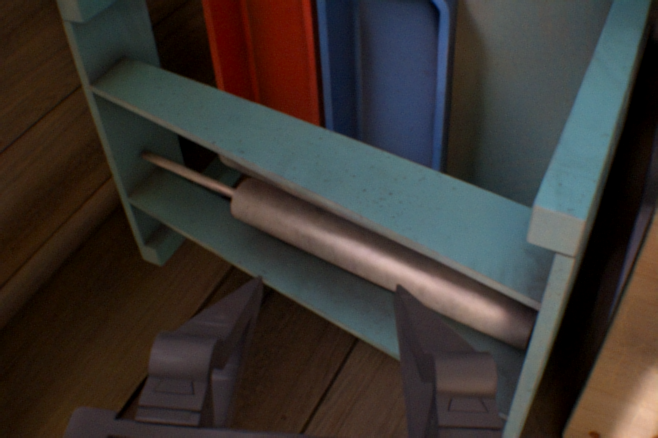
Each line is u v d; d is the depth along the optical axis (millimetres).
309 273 665
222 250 691
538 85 689
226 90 824
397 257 597
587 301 815
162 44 947
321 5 671
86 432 190
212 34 765
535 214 366
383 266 599
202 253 893
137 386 756
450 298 572
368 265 606
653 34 1150
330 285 654
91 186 903
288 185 538
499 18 658
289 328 809
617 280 835
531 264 465
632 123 1051
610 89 433
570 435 671
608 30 486
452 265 474
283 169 543
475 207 505
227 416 243
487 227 491
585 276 842
